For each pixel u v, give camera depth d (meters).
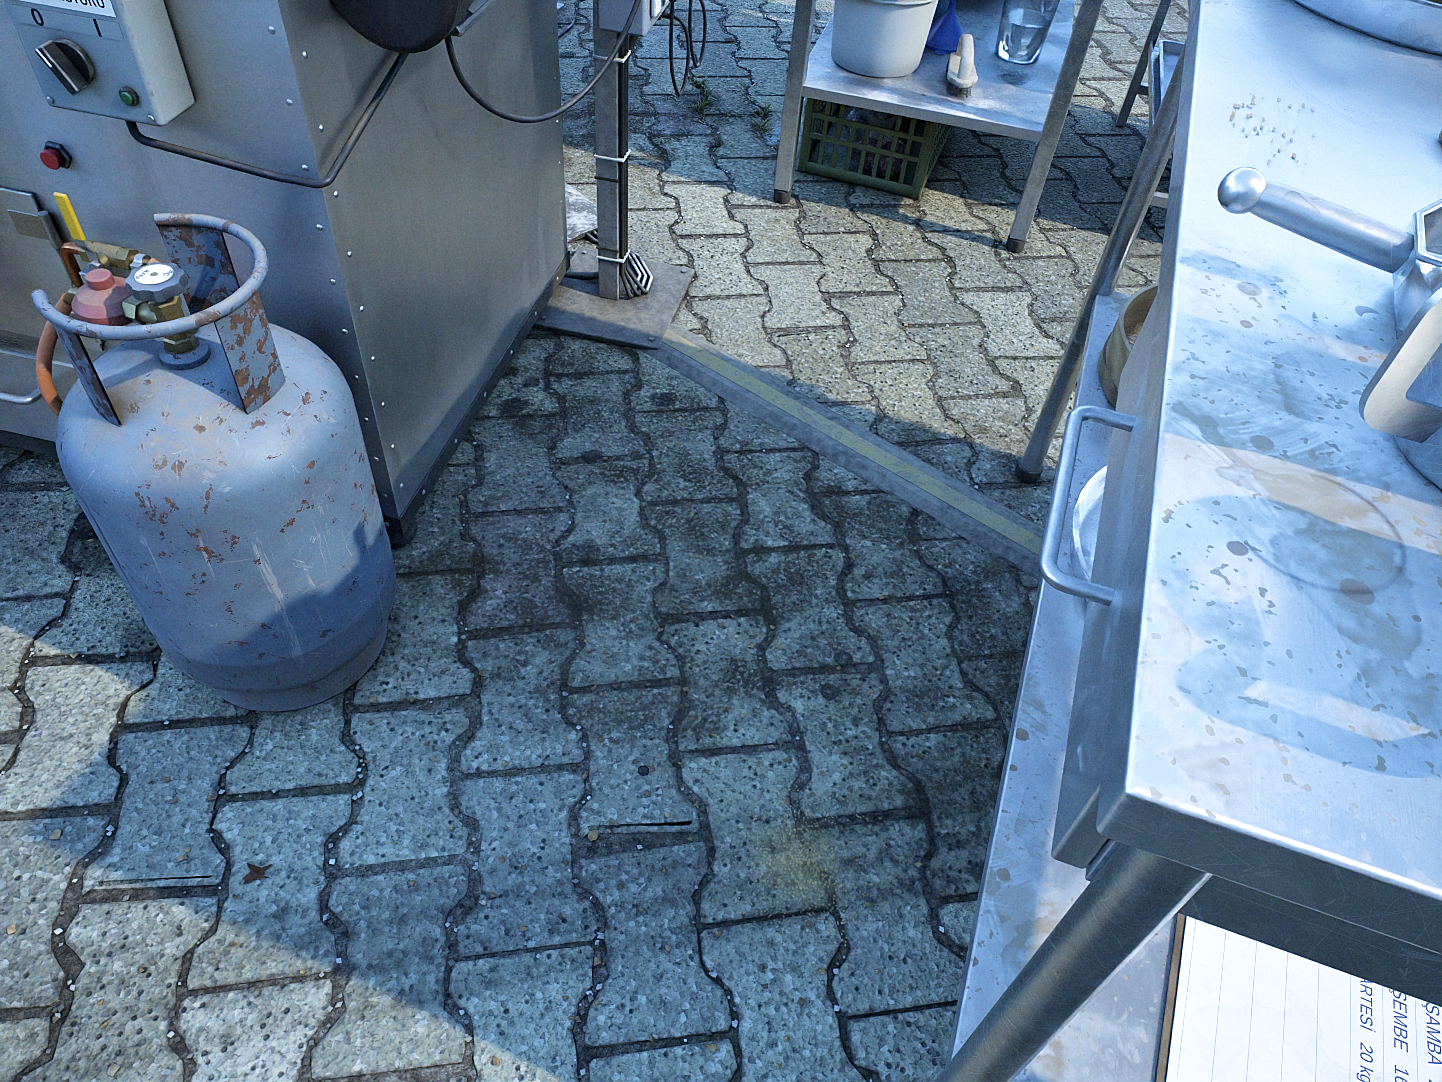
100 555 1.476
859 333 1.982
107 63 0.970
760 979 1.133
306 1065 1.046
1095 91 2.846
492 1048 1.066
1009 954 0.799
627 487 1.647
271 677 1.223
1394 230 0.553
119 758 1.263
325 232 1.128
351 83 1.101
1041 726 0.946
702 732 1.344
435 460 1.546
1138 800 0.359
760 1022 1.102
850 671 1.432
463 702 1.354
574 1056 1.067
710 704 1.375
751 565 1.551
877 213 2.302
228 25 0.979
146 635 1.388
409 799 1.252
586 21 2.933
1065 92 1.969
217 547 1.054
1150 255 2.263
